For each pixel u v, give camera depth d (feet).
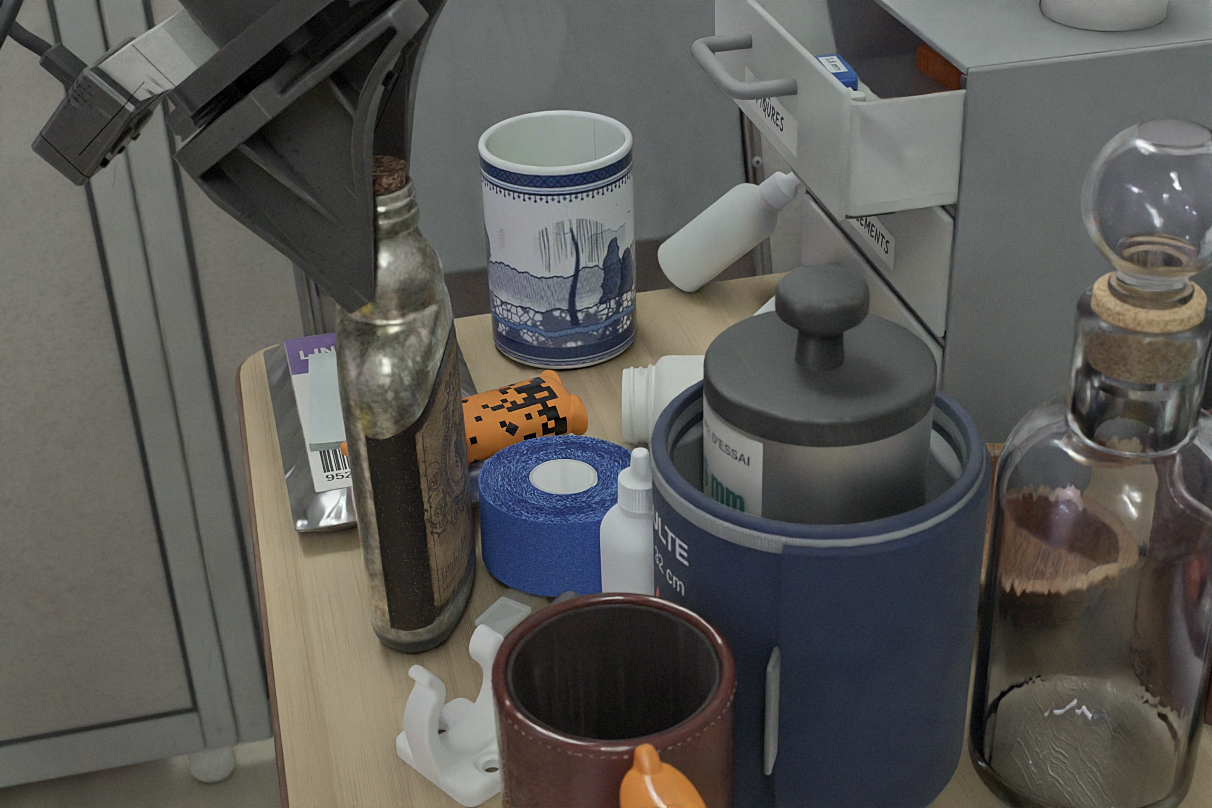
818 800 1.879
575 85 4.251
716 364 1.801
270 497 2.580
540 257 2.761
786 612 1.748
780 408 1.720
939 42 2.346
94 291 4.597
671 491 1.792
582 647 1.826
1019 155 2.333
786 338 1.845
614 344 2.882
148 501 4.966
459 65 4.151
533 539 2.285
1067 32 2.365
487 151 2.745
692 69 4.334
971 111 2.280
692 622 1.775
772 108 2.540
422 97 4.143
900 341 1.831
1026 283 2.445
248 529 5.097
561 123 2.893
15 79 4.261
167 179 4.467
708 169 4.415
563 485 2.426
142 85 1.969
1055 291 2.464
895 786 1.893
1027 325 2.483
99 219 4.481
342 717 2.146
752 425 1.734
